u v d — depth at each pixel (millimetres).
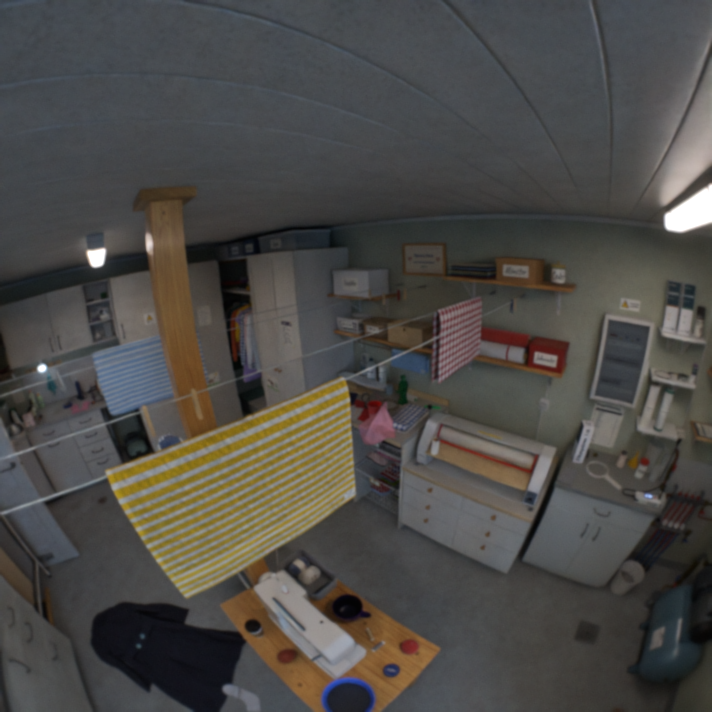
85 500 2168
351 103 360
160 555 394
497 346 1749
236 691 862
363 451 2456
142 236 1494
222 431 485
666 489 1143
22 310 1860
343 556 1946
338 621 910
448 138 501
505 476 1540
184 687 801
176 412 3059
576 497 1292
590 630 958
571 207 1142
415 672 659
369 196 1205
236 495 503
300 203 1274
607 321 1306
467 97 322
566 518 1343
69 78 138
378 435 2014
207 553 464
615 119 270
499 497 1562
